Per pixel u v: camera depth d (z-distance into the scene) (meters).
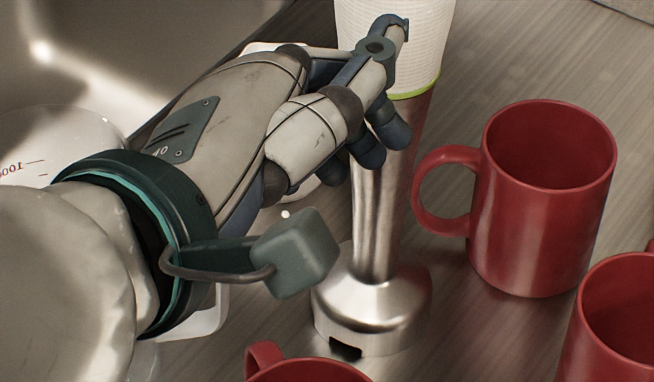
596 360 0.663
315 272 0.354
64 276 0.359
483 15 0.999
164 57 1.185
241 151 0.454
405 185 0.696
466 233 0.810
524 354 0.769
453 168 0.879
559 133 0.800
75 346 0.360
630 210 0.855
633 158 0.890
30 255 0.349
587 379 0.678
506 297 0.800
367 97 0.500
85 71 1.245
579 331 0.670
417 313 0.755
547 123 0.797
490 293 0.802
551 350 0.772
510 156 0.814
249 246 0.379
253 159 0.456
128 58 1.220
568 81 0.946
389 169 0.676
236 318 0.784
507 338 0.778
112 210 0.403
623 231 0.841
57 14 1.246
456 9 1.003
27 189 0.358
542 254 0.769
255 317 0.785
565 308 0.795
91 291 0.364
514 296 0.801
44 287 0.350
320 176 0.574
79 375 0.362
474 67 0.955
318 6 1.002
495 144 0.795
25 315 0.345
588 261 0.802
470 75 0.948
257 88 0.476
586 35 0.984
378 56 0.509
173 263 0.413
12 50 1.248
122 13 1.183
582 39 0.981
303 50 0.503
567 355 0.694
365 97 0.498
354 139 0.564
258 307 0.790
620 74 0.953
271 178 0.462
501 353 0.770
